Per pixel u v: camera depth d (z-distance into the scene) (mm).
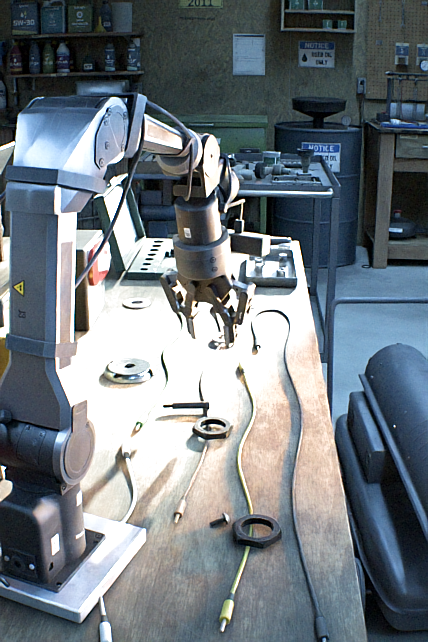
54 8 4672
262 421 992
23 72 4890
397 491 1863
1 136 4593
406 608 1562
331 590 669
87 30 4702
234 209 5231
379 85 4852
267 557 718
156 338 1275
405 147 4444
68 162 597
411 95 4858
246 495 819
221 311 1002
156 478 858
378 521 1742
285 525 769
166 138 783
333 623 626
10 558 649
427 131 4375
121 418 999
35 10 4675
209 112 5017
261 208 4627
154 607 648
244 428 974
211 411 1020
